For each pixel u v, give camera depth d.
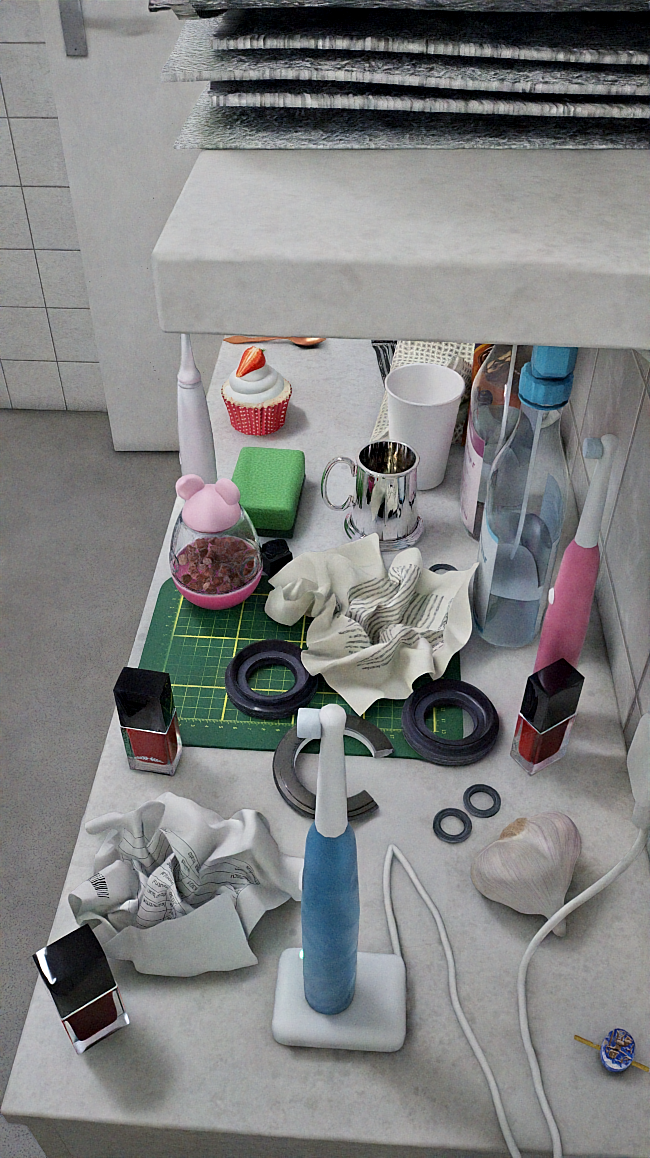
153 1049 0.512
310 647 0.684
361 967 0.526
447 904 0.575
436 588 0.768
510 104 0.268
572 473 0.890
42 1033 0.517
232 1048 0.512
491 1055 0.509
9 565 2.091
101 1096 0.494
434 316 0.231
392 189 0.255
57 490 2.291
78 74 1.812
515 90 0.266
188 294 0.232
